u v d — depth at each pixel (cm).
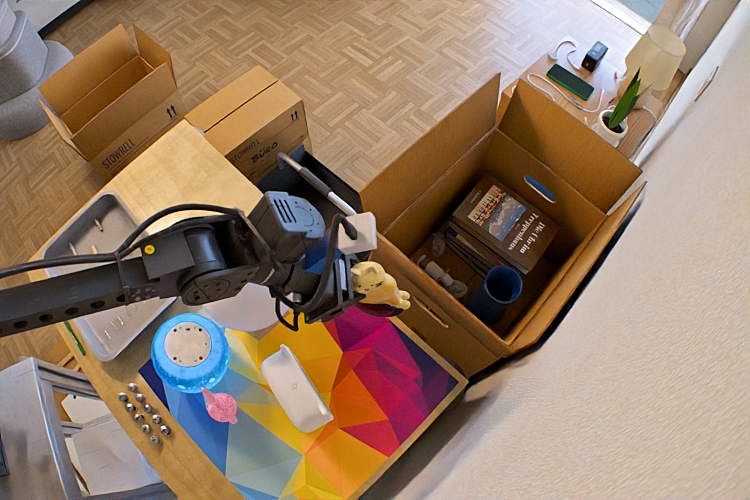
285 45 197.7
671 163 71.9
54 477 60.2
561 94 125.1
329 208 164.2
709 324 20.5
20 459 60.7
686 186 48.5
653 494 14.3
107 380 70.3
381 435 68.7
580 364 39.6
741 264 21.1
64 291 35.8
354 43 198.3
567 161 90.7
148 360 72.0
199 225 44.7
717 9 161.8
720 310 20.3
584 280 76.5
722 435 13.0
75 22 212.6
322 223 50.0
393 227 89.9
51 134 179.2
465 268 119.6
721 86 68.0
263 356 73.2
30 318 33.6
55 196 166.1
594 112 123.0
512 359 84.5
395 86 188.0
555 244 112.9
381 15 206.9
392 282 61.2
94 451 104.5
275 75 190.0
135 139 146.0
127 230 81.2
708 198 36.0
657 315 29.6
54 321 36.2
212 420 68.7
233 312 60.1
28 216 162.3
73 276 37.0
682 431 15.9
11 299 32.7
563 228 105.9
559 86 126.4
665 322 27.1
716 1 159.3
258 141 133.4
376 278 57.3
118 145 141.2
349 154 173.9
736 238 24.0
